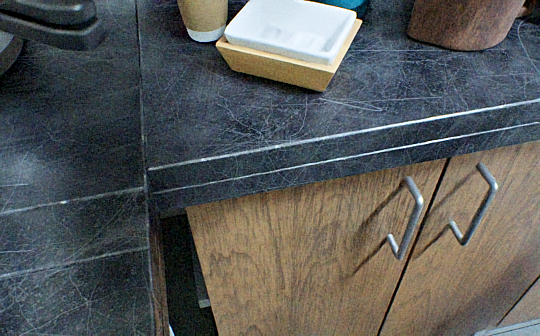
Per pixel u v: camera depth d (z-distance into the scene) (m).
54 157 0.405
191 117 0.436
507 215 0.652
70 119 0.438
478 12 0.458
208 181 0.421
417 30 0.503
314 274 0.654
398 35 0.520
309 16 0.479
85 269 0.330
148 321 0.303
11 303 0.313
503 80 0.462
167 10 0.569
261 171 0.427
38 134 0.425
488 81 0.461
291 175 0.441
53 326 0.302
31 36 0.363
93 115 0.441
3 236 0.350
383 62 0.487
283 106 0.443
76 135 0.423
